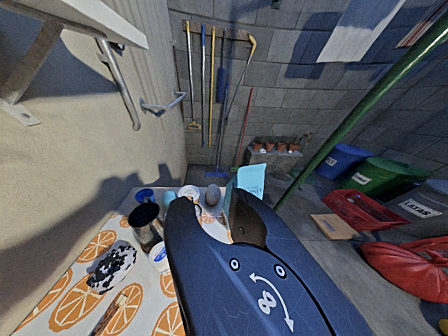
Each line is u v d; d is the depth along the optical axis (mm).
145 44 232
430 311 997
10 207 228
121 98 465
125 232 372
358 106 472
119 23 169
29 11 162
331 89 1554
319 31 1237
